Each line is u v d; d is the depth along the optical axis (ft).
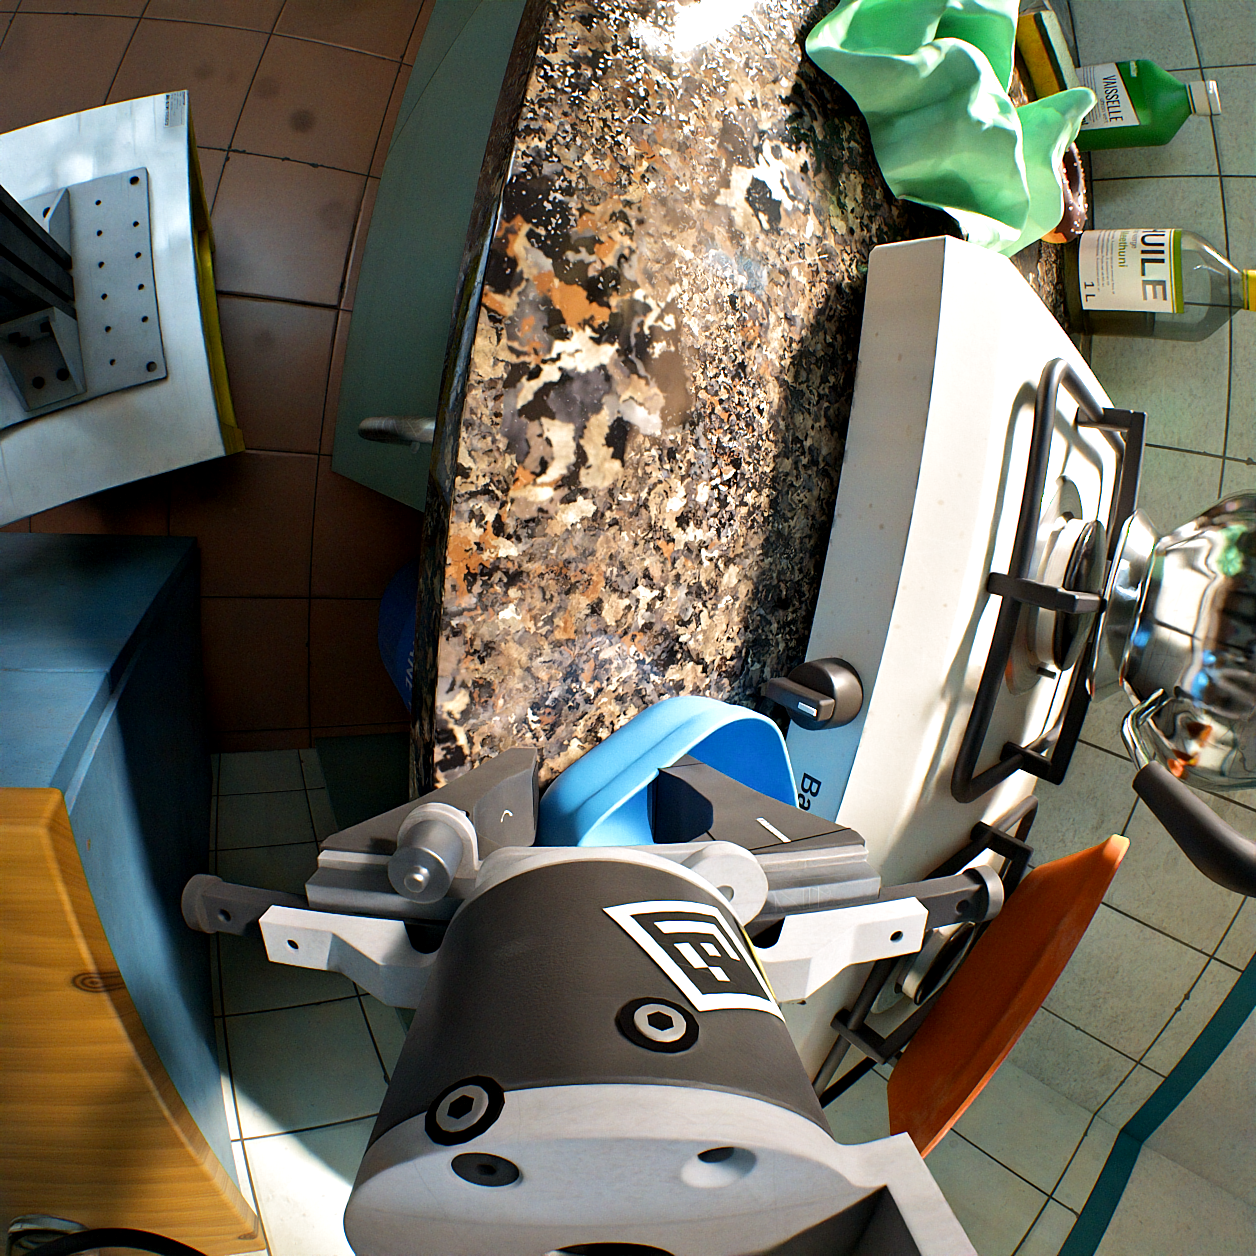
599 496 0.625
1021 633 0.871
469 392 0.518
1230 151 0.931
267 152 2.280
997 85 0.656
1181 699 0.603
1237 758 0.538
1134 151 1.218
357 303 2.303
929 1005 0.928
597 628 0.665
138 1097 0.534
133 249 1.123
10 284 0.686
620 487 0.637
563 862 0.282
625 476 0.637
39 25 1.187
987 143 0.623
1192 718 0.585
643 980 0.188
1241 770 0.539
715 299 0.644
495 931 0.230
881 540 0.733
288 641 3.081
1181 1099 0.986
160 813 1.250
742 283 0.660
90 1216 0.455
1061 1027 1.443
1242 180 0.932
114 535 2.153
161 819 1.252
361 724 3.449
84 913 0.514
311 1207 0.883
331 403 2.910
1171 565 0.663
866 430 0.748
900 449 0.706
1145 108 0.948
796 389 0.753
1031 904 0.820
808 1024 0.864
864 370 0.746
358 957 0.290
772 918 0.341
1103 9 1.096
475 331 0.506
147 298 1.194
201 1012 1.202
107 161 0.997
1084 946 1.451
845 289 0.765
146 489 2.443
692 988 0.188
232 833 2.325
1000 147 0.624
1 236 0.598
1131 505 0.806
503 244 0.494
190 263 1.256
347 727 3.399
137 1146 0.529
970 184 0.711
